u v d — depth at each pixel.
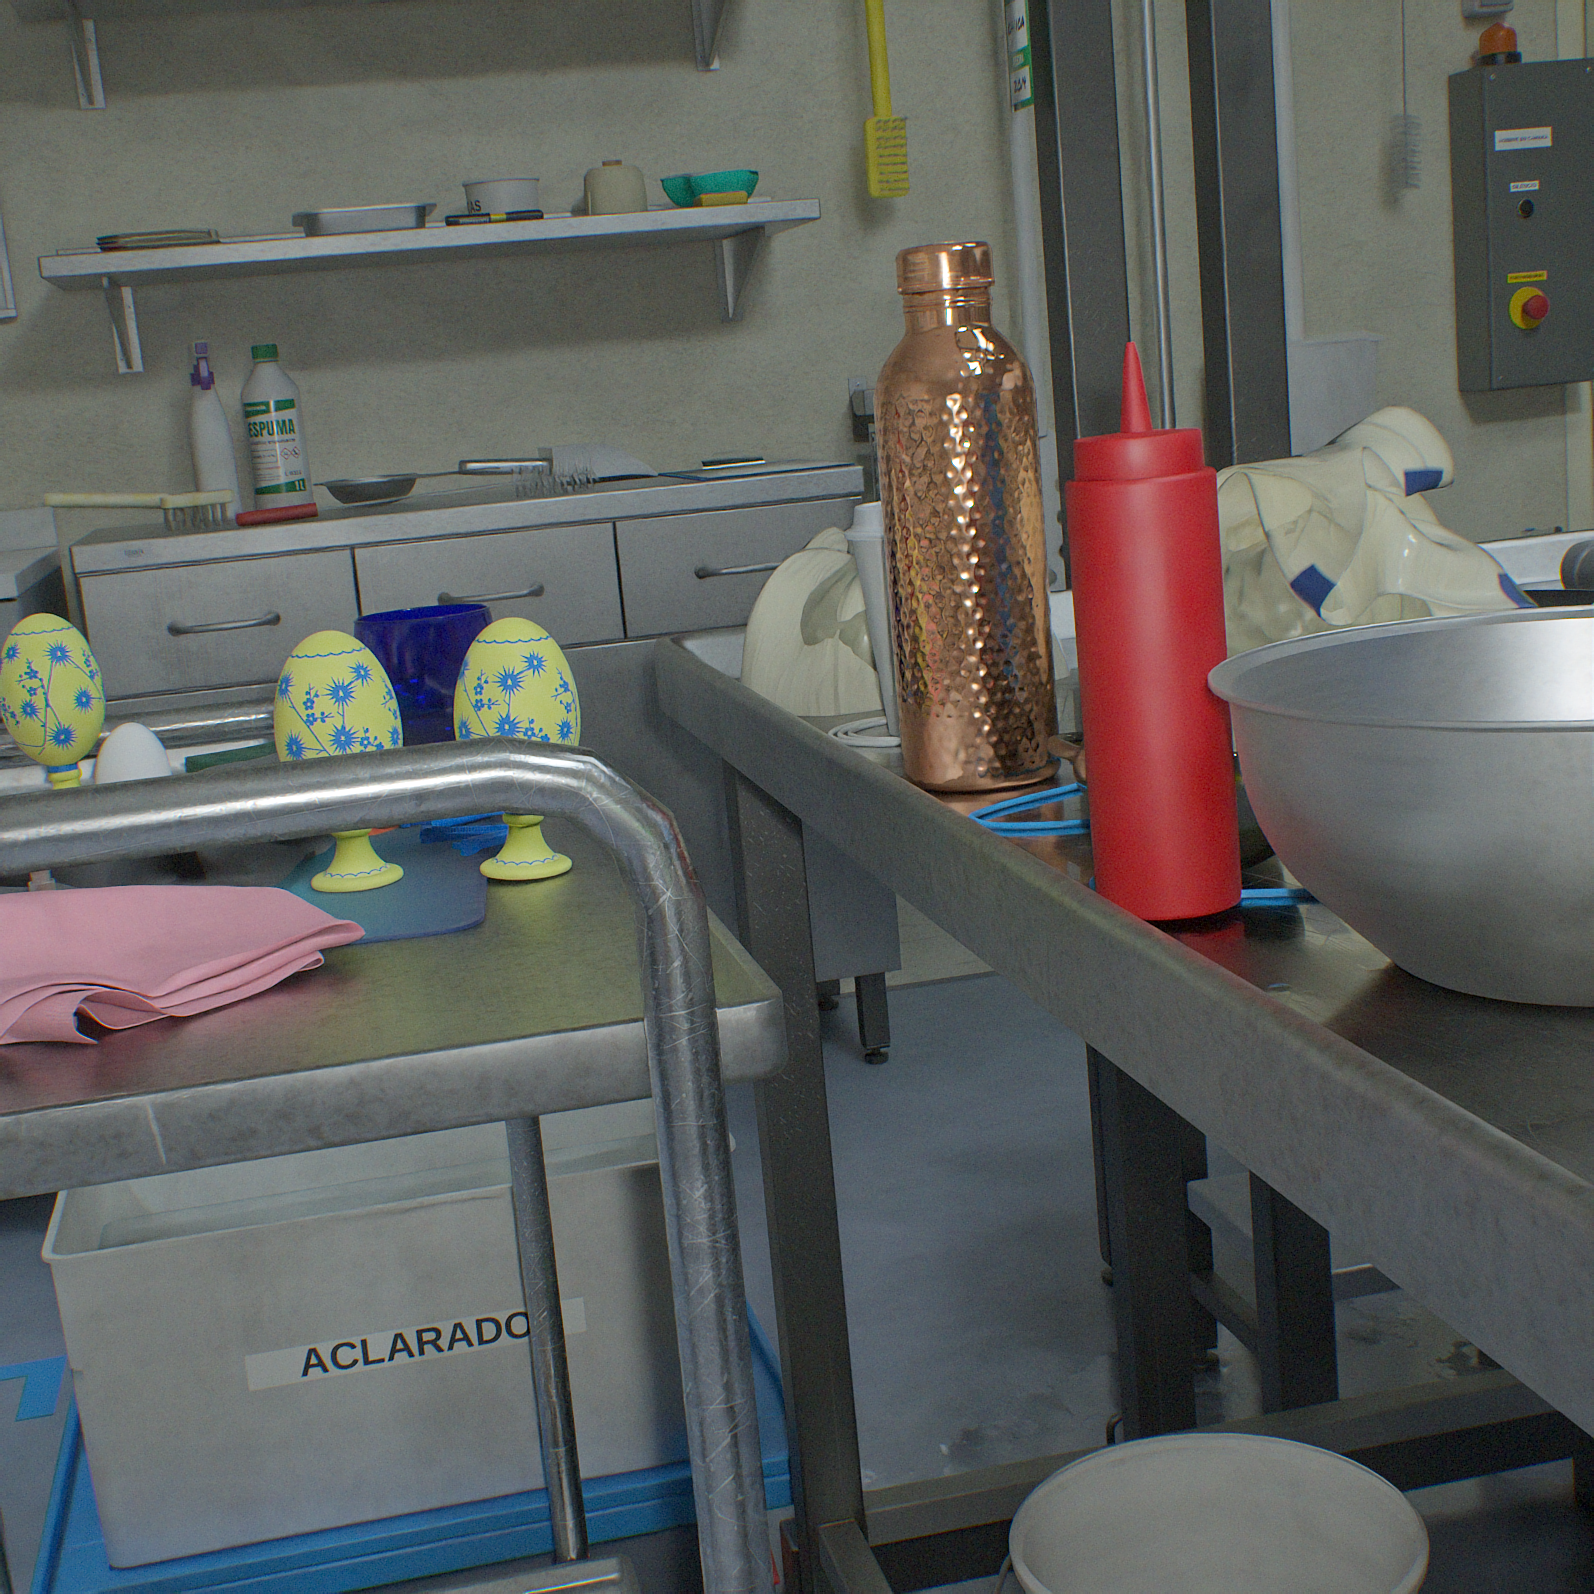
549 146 3.478
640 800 0.732
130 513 3.431
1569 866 0.642
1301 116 3.733
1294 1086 0.590
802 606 1.439
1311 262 3.778
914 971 3.829
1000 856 0.829
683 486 3.176
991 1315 2.508
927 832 0.921
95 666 1.341
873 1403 2.324
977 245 1.083
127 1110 0.734
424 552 3.116
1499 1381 1.790
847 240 3.602
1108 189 1.678
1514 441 3.912
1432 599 1.100
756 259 3.360
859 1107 3.243
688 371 3.581
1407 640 0.840
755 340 3.596
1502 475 3.918
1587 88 3.707
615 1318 1.858
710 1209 0.756
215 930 0.973
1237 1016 0.622
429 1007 0.874
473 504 3.121
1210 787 0.825
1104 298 1.691
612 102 3.488
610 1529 1.838
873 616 1.260
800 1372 1.640
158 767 1.314
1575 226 3.742
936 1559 1.831
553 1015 0.847
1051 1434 2.224
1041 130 1.691
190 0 3.228
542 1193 1.617
